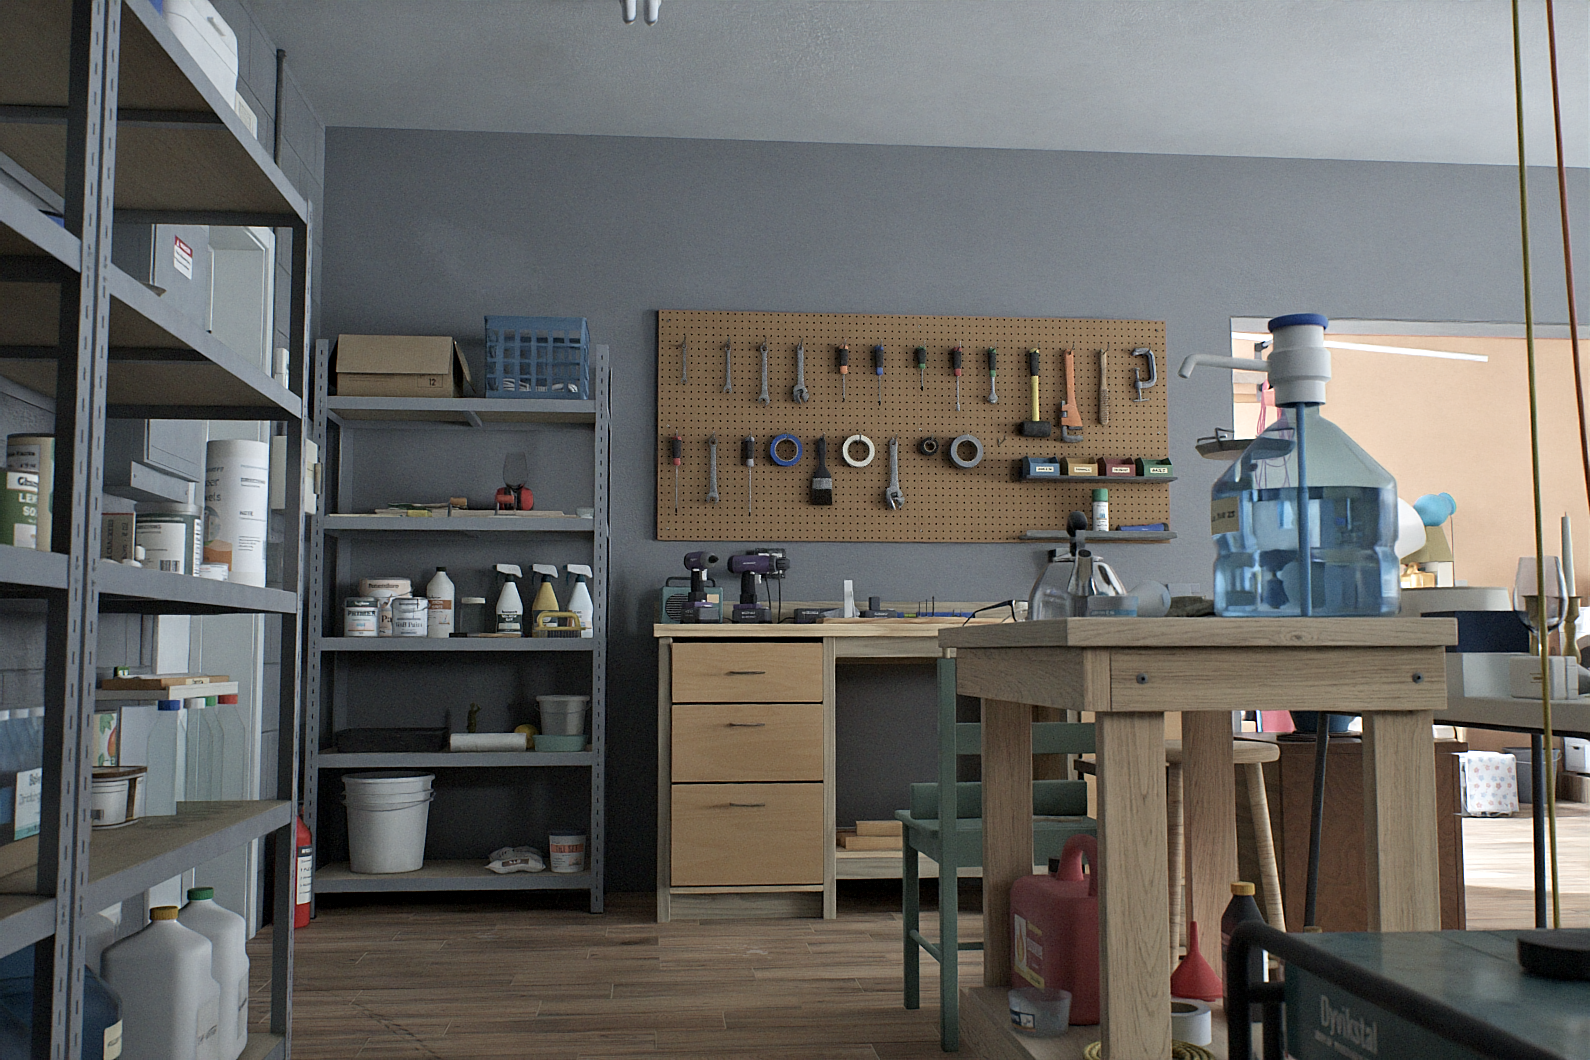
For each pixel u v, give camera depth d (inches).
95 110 70.95
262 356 169.45
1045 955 96.99
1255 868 128.16
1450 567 308.14
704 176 205.64
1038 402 206.68
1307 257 213.46
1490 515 325.53
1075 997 94.99
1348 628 78.77
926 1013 130.51
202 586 88.64
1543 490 327.23
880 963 151.47
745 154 206.47
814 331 204.35
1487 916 177.86
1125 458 207.27
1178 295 211.06
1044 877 105.04
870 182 207.93
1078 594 92.59
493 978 144.72
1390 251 214.80
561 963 151.65
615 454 201.27
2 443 102.35
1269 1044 59.78
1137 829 79.48
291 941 110.62
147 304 78.73
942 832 119.22
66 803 68.01
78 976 69.54
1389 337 326.58
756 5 163.70
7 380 102.26
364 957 154.77
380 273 200.12
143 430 117.21
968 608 203.52
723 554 201.62
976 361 206.28
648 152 205.13
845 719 201.43
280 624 178.81
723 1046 119.69
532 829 196.14
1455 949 55.24
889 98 191.27
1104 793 79.49
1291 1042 56.59
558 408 184.73
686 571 200.93
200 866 164.03
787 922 174.49
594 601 183.12
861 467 203.45
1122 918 79.01
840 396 203.97
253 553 107.83
